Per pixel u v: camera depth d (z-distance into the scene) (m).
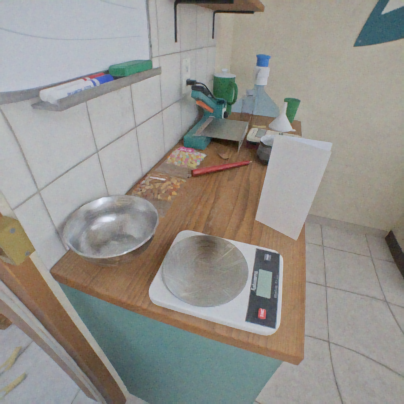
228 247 0.447
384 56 1.175
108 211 0.495
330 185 1.663
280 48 1.282
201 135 0.836
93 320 0.514
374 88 1.248
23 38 0.294
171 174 0.703
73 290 0.442
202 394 0.610
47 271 0.422
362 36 1.151
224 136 0.832
